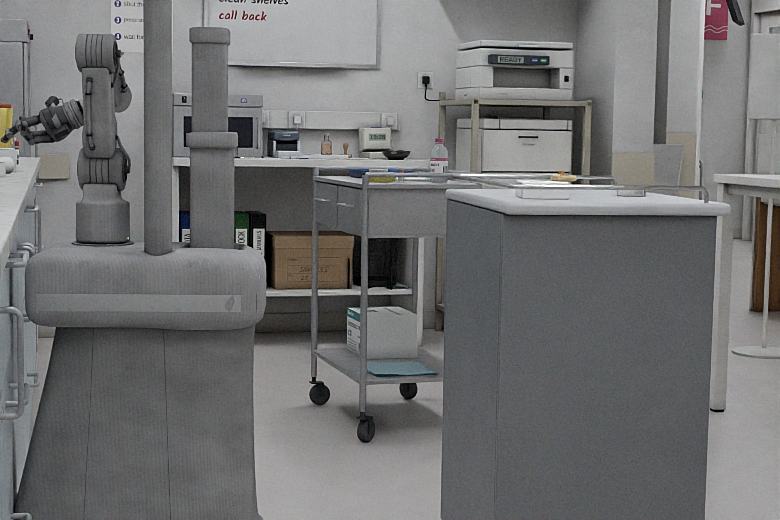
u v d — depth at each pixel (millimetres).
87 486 2565
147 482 2573
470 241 2907
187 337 2572
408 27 6857
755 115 6281
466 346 2947
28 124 2724
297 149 6484
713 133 13122
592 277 2682
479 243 2827
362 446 4435
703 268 2722
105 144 2576
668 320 2720
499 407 2676
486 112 7005
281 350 6297
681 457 2756
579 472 2720
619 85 6616
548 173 6499
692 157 8288
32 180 3826
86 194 2603
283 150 6467
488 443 2755
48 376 2580
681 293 2719
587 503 2730
